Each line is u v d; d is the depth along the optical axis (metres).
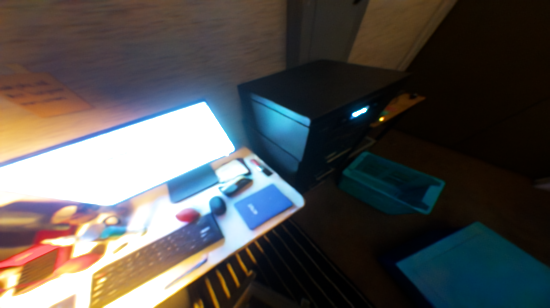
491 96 1.100
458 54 1.088
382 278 0.888
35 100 0.370
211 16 0.425
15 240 0.455
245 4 0.444
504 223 1.019
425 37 1.126
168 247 0.509
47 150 0.336
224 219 0.574
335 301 0.838
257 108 0.512
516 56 0.928
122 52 0.387
